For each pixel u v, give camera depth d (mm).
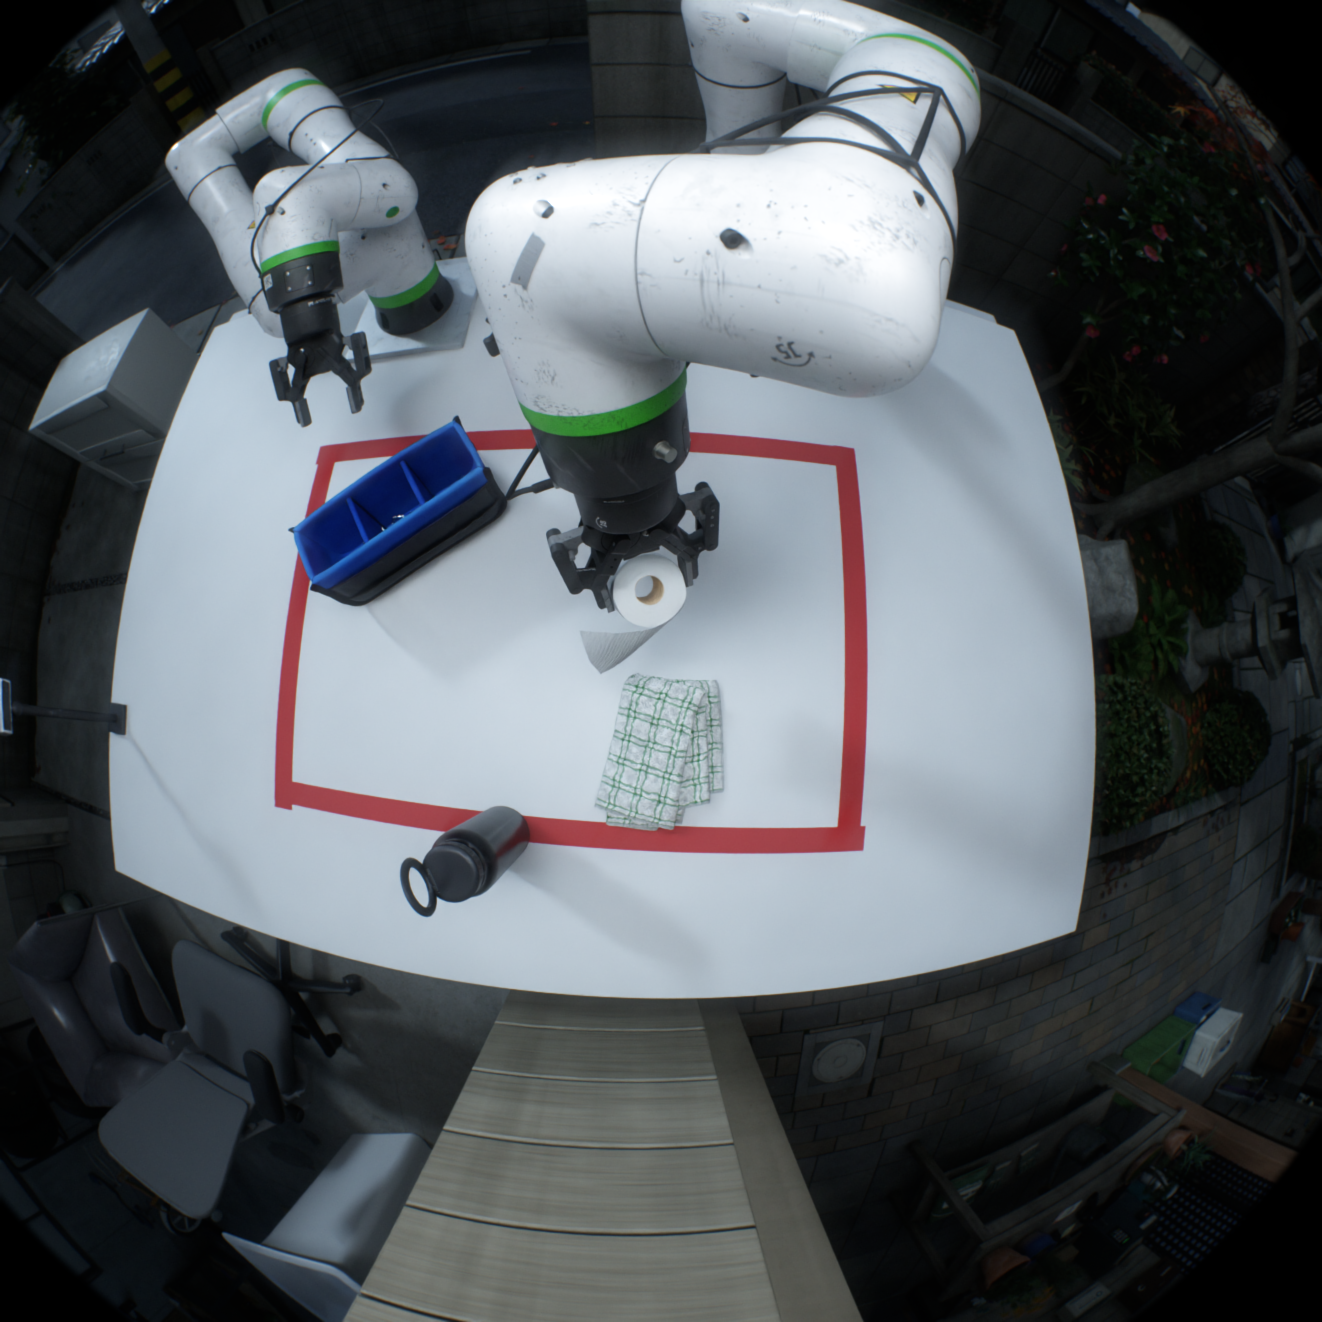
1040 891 641
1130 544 1573
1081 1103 1205
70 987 852
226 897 641
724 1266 234
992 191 949
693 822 667
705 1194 349
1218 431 1181
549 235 166
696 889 654
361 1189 903
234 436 759
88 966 887
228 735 680
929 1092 1295
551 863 659
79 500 1659
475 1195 329
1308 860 1062
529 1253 251
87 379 901
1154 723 1107
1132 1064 1121
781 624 704
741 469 737
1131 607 1137
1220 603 1515
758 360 178
